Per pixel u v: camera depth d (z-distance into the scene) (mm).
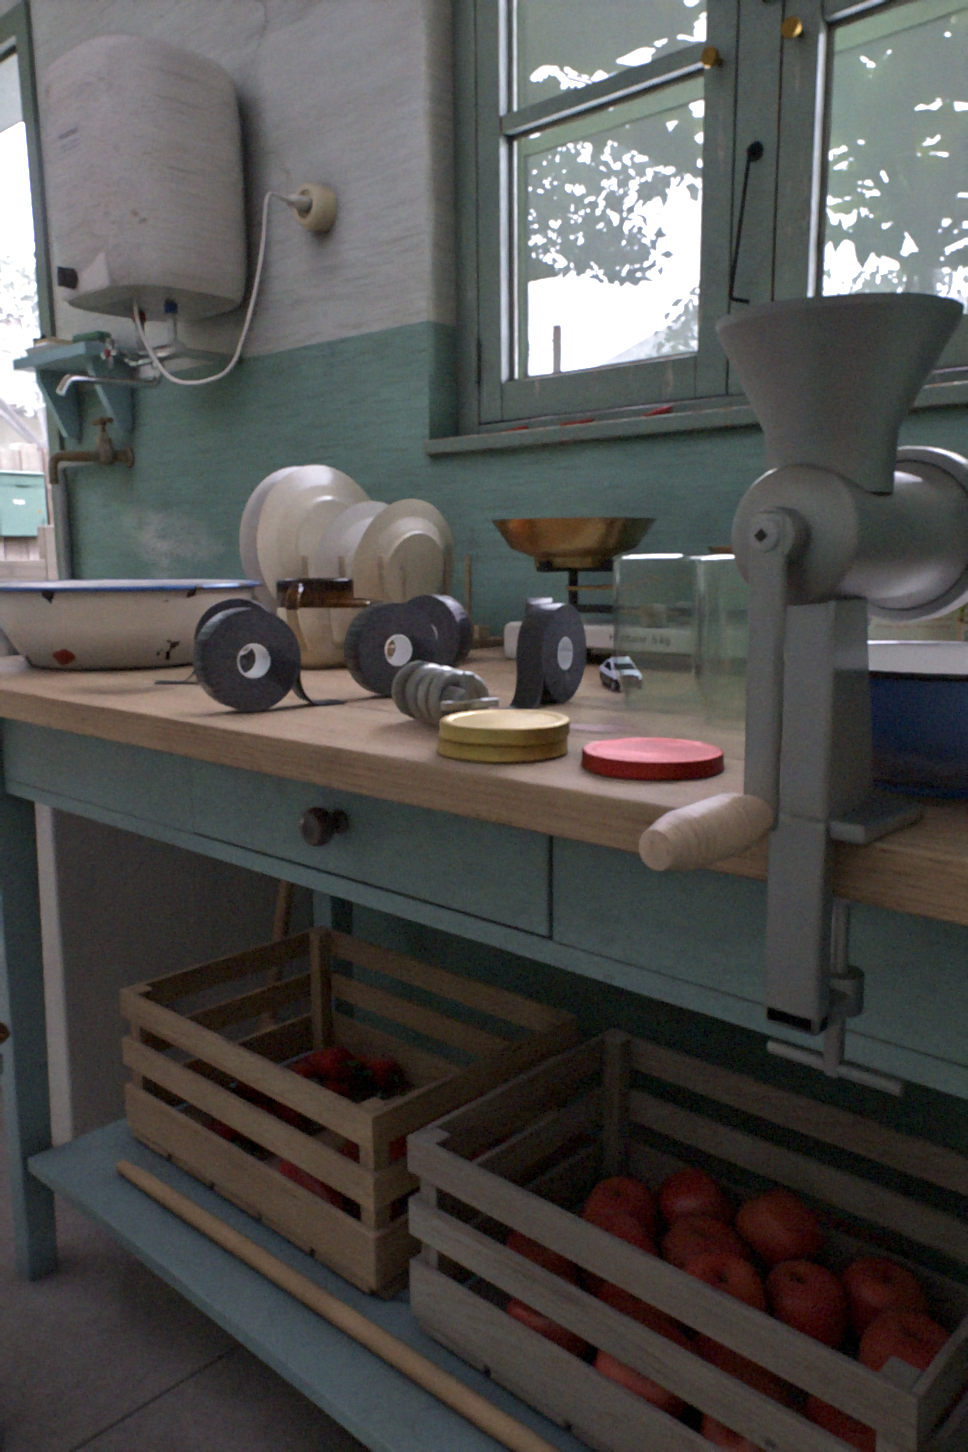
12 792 1316
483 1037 1416
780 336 455
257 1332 1081
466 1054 1774
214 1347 1307
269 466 1940
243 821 991
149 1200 1301
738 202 1350
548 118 1534
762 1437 810
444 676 801
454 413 1701
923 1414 732
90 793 1185
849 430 465
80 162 1743
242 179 1845
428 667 841
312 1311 1109
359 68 1674
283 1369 1045
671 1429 867
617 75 1448
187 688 1087
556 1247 929
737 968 659
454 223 1663
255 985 1912
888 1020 598
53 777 1239
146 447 2200
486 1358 1006
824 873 501
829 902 507
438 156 1627
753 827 452
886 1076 541
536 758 693
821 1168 1106
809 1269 1036
